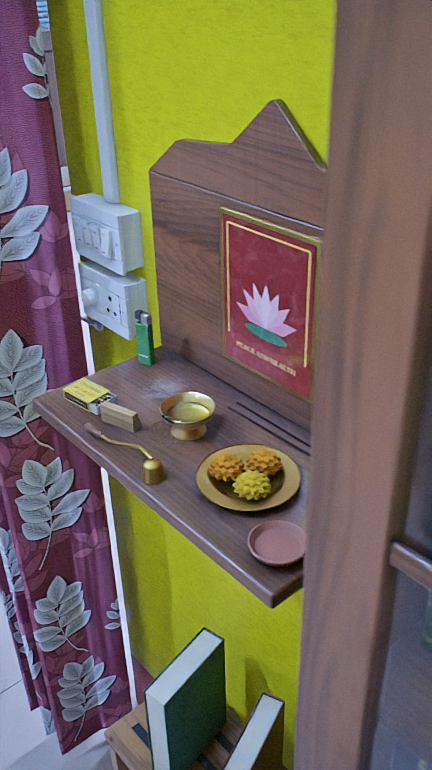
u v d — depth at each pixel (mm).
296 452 867
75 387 973
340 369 332
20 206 1050
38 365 1184
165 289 1033
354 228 296
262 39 750
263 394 945
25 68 966
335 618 407
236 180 837
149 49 893
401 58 252
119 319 1109
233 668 1344
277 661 1205
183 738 1209
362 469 345
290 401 908
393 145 267
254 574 706
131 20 899
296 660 1156
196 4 804
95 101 999
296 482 803
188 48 840
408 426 319
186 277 983
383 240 287
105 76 973
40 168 1035
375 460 336
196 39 824
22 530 1307
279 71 749
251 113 800
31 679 1686
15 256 1083
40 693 1609
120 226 1020
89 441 895
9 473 1239
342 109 279
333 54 273
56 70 1071
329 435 354
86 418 938
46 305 1138
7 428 1200
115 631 1550
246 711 1368
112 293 1096
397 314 295
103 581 1467
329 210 302
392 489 335
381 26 254
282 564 699
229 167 838
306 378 860
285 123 749
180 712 1170
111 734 1323
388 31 252
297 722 486
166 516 792
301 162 751
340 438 349
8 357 1147
